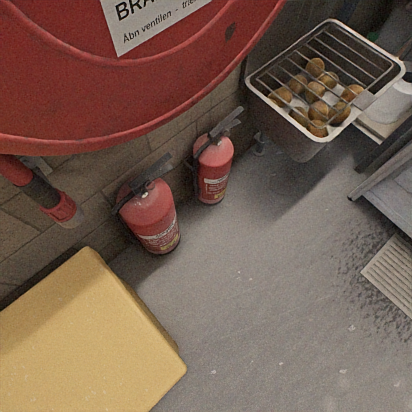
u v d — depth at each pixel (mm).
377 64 1073
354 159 1640
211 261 1412
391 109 1324
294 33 999
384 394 1220
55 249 959
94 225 1028
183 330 1295
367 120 1424
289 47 1044
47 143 334
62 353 773
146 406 761
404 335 1305
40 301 804
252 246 1444
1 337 770
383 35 1547
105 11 273
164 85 407
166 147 989
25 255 864
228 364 1248
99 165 802
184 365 804
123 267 1394
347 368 1252
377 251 1445
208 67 449
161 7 313
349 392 1220
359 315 1332
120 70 335
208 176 1111
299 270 1403
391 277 1395
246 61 916
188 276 1384
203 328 1300
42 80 279
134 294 1192
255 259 1420
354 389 1224
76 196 830
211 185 1179
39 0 232
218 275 1388
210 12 369
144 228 913
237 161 1622
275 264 1412
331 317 1326
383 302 1355
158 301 1339
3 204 659
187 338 1283
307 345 1281
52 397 744
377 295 1366
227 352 1265
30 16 235
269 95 1149
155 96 411
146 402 763
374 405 1205
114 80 339
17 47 244
